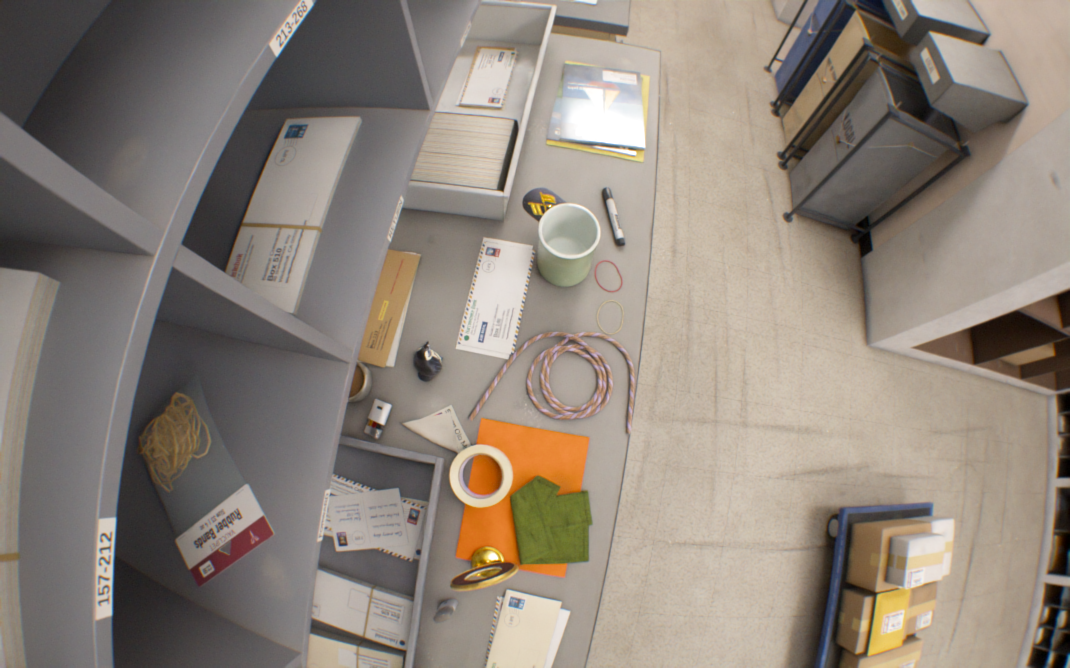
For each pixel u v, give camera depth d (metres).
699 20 2.262
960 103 0.921
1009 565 1.438
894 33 1.260
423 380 0.825
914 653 1.125
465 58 1.021
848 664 1.197
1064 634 1.056
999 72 0.803
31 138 0.075
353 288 0.403
